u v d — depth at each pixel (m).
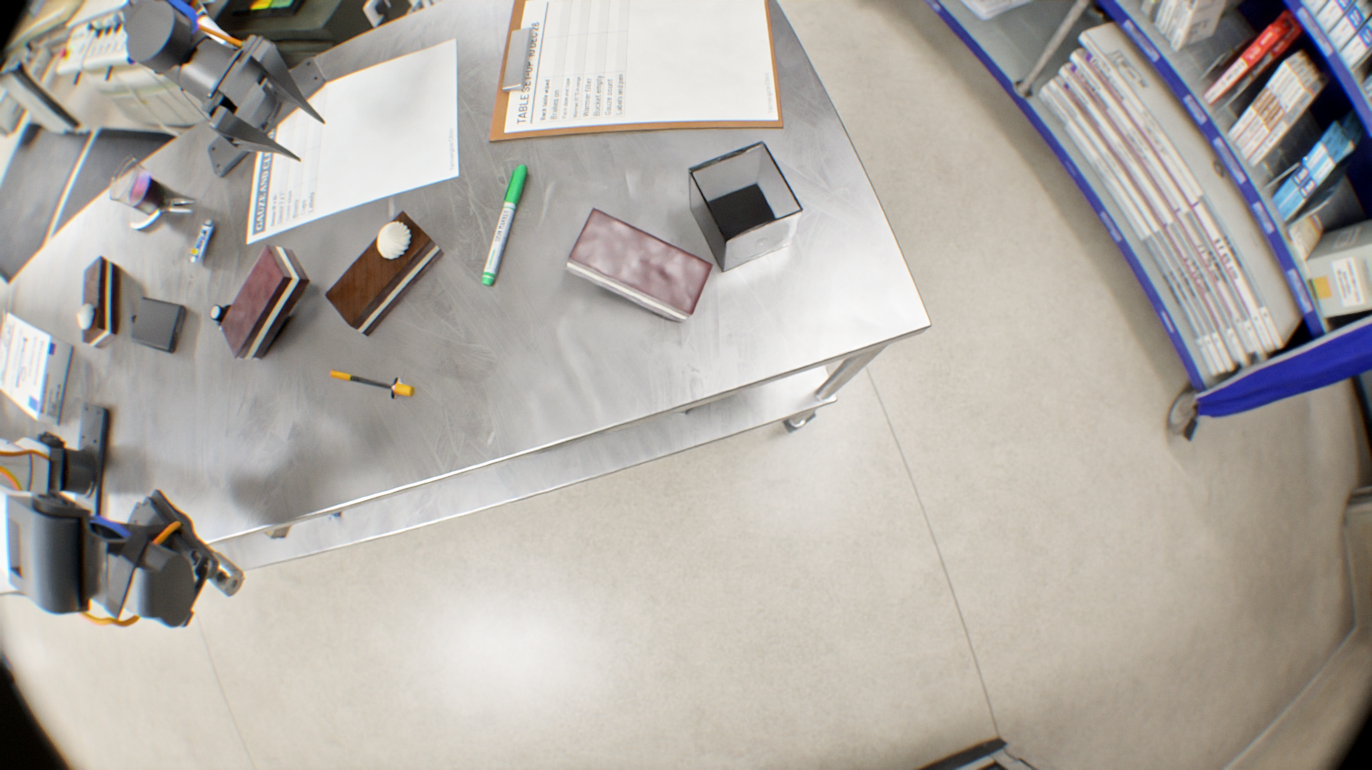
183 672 1.261
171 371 0.596
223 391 0.591
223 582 0.446
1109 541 1.378
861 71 1.685
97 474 0.551
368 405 0.589
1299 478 1.394
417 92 0.674
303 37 1.302
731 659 1.331
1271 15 0.932
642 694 1.310
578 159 0.650
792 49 0.686
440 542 1.387
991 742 1.212
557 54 0.679
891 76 1.683
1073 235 1.572
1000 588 1.359
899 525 1.399
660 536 1.396
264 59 0.414
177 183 0.659
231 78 0.399
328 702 1.277
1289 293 1.031
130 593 0.269
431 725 1.278
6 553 0.191
